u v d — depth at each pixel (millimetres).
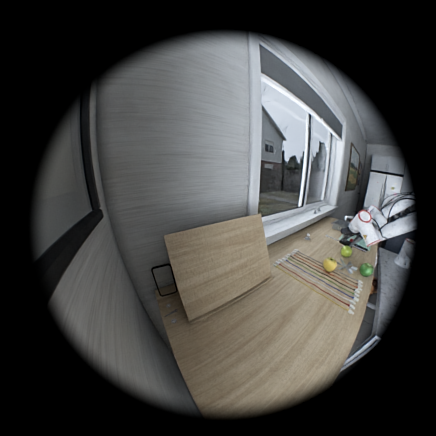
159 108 365
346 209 2471
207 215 608
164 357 492
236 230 551
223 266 510
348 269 635
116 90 271
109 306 216
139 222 457
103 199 353
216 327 418
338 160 1514
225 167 581
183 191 515
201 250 470
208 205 595
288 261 760
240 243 557
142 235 477
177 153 455
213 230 499
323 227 1252
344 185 1855
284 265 734
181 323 427
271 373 266
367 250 793
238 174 630
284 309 471
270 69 532
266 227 989
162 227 512
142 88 310
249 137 596
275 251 877
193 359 312
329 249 859
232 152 575
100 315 167
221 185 599
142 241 483
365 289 479
